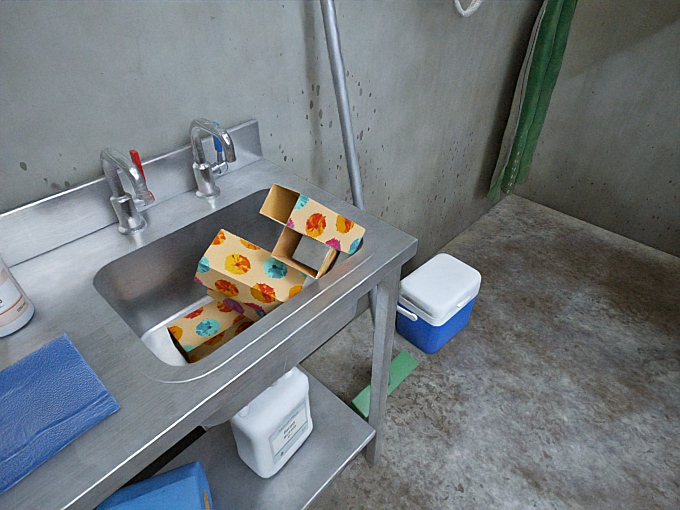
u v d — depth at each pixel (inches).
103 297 28.35
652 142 74.67
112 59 27.81
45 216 28.51
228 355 23.02
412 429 55.59
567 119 82.02
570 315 70.01
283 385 39.40
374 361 39.69
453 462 52.50
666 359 63.71
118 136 30.13
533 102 68.95
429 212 71.52
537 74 66.36
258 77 36.08
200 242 33.34
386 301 33.84
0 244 27.42
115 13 26.85
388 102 50.28
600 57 74.03
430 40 50.81
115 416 20.54
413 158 60.01
